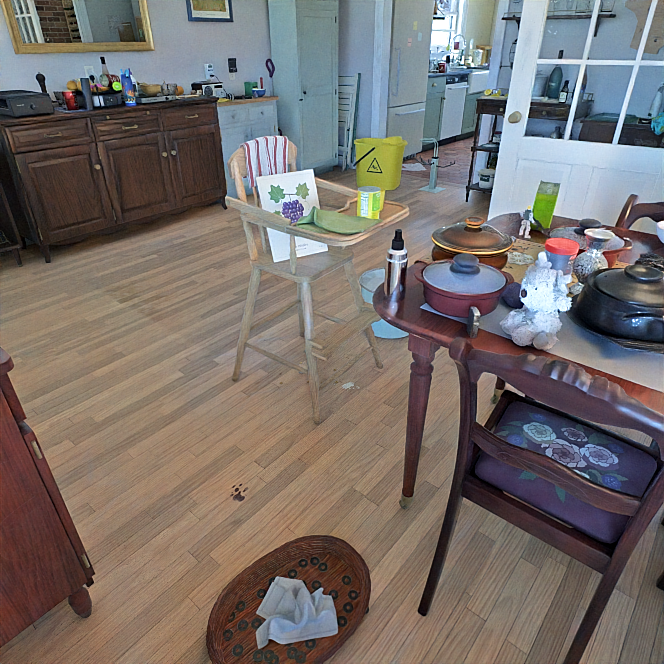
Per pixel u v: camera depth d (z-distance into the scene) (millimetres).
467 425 1004
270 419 1913
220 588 1326
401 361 2248
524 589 1317
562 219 1635
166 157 3651
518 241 1457
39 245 3213
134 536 1467
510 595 1303
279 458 1735
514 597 1298
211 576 1356
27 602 1084
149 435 1841
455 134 6750
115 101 3272
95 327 2538
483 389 2065
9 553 1010
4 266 3236
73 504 1570
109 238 3677
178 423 1897
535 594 1305
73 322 2585
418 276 1075
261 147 1751
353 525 1494
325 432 1847
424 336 1024
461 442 1039
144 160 3529
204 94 3816
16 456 953
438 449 1766
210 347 2364
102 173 3327
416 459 1400
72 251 3457
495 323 1043
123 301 2788
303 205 1855
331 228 1538
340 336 1839
